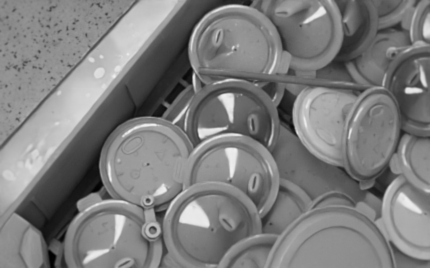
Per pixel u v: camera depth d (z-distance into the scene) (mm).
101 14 1981
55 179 727
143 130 761
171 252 751
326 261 728
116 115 756
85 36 1967
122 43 1006
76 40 1963
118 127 762
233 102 774
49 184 723
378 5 806
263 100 770
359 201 788
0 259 692
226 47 787
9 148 969
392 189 784
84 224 754
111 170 756
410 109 796
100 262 747
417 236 782
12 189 959
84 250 748
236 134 765
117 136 759
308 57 789
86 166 764
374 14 772
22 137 973
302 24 779
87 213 751
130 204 756
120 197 760
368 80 807
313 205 732
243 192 745
